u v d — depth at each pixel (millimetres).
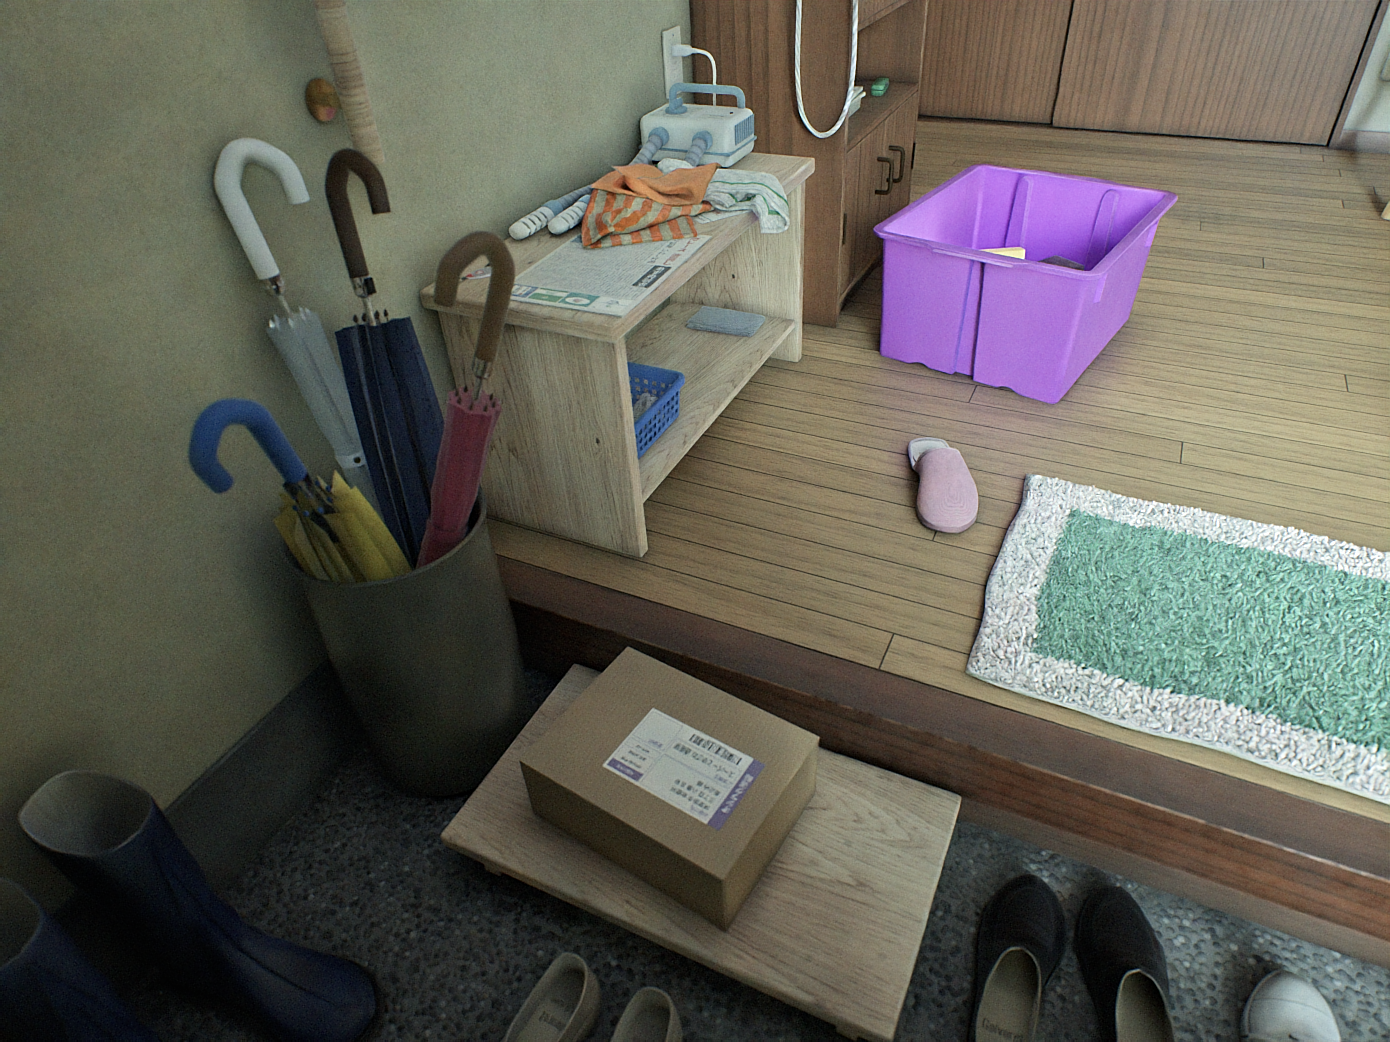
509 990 1078
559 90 1470
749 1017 1041
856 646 1257
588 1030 1028
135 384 937
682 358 1754
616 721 1139
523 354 1282
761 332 1828
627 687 1183
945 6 3213
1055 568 1359
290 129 1034
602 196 1447
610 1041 1027
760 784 1054
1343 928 1044
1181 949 1080
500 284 917
